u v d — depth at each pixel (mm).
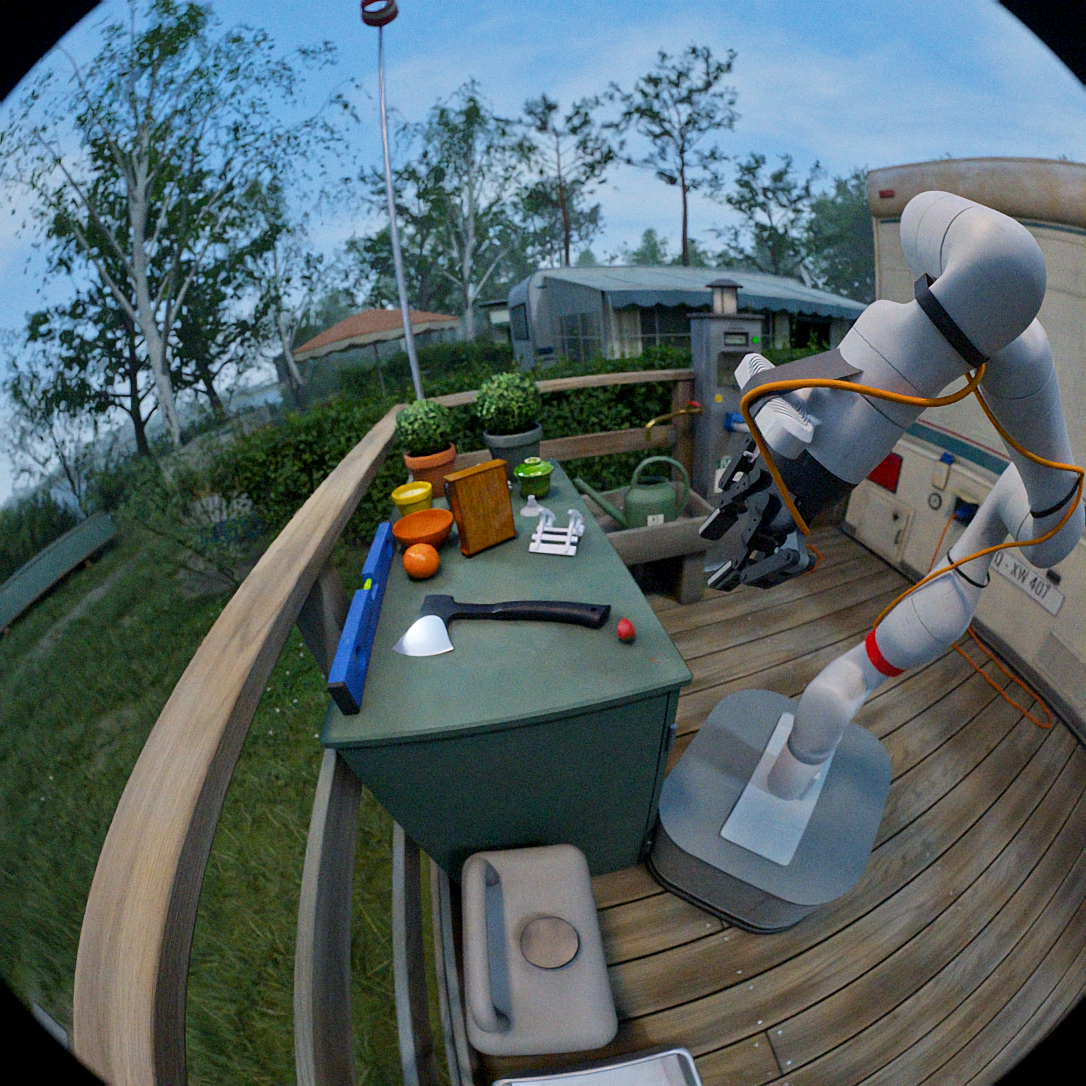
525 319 6244
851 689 502
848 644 1343
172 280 3371
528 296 5745
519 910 424
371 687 488
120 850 127
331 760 469
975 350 131
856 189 26341
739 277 6198
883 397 177
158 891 115
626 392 3401
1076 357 537
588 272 5750
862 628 1396
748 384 235
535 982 329
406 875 547
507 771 507
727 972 534
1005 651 1015
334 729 427
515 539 795
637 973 577
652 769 573
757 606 1627
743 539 306
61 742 1390
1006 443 188
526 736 475
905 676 1138
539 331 6054
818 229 25023
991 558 307
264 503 3200
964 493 1208
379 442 973
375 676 505
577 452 1696
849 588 1624
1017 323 104
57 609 3153
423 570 680
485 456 1635
